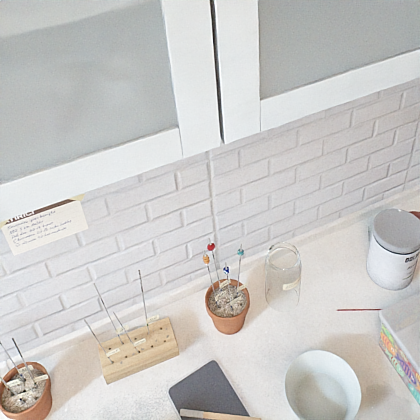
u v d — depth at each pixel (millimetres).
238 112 606
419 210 1459
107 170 569
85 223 1026
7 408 1017
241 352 1157
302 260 1346
